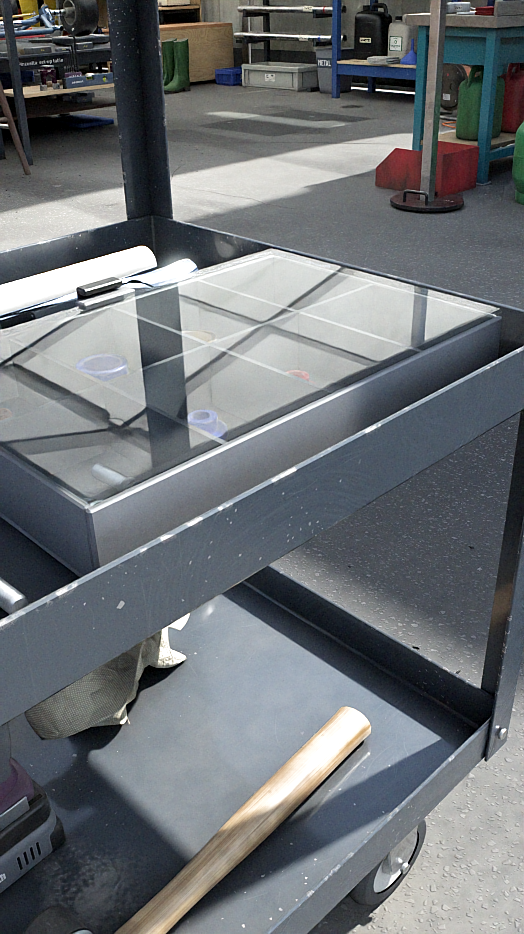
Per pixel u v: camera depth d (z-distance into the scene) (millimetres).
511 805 871
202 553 345
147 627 337
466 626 1115
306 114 5254
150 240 777
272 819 607
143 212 765
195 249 742
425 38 3340
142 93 721
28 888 587
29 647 297
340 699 738
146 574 326
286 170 3736
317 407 417
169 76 6541
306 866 599
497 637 657
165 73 6517
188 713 728
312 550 1270
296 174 3655
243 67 6581
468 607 1148
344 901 784
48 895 582
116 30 682
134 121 725
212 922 563
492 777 903
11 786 578
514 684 659
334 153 4071
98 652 322
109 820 635
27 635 294
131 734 709
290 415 406
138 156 740
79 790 660
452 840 838
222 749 693
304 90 6353
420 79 3425
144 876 594
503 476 1441
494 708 649
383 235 2773
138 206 759
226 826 599
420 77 3422
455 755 632
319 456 379
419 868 812
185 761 683
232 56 7023
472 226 2852
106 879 593
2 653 289
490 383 466
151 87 709
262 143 4362
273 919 564
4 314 579
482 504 1367
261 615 838
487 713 692
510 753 930
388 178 3361
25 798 573
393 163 3317
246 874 594
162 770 676
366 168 3739
